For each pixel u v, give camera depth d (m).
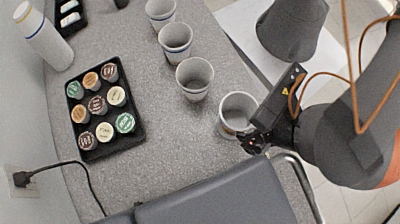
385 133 0.166
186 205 0.259
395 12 0.166
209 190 0.265
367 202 1.366
